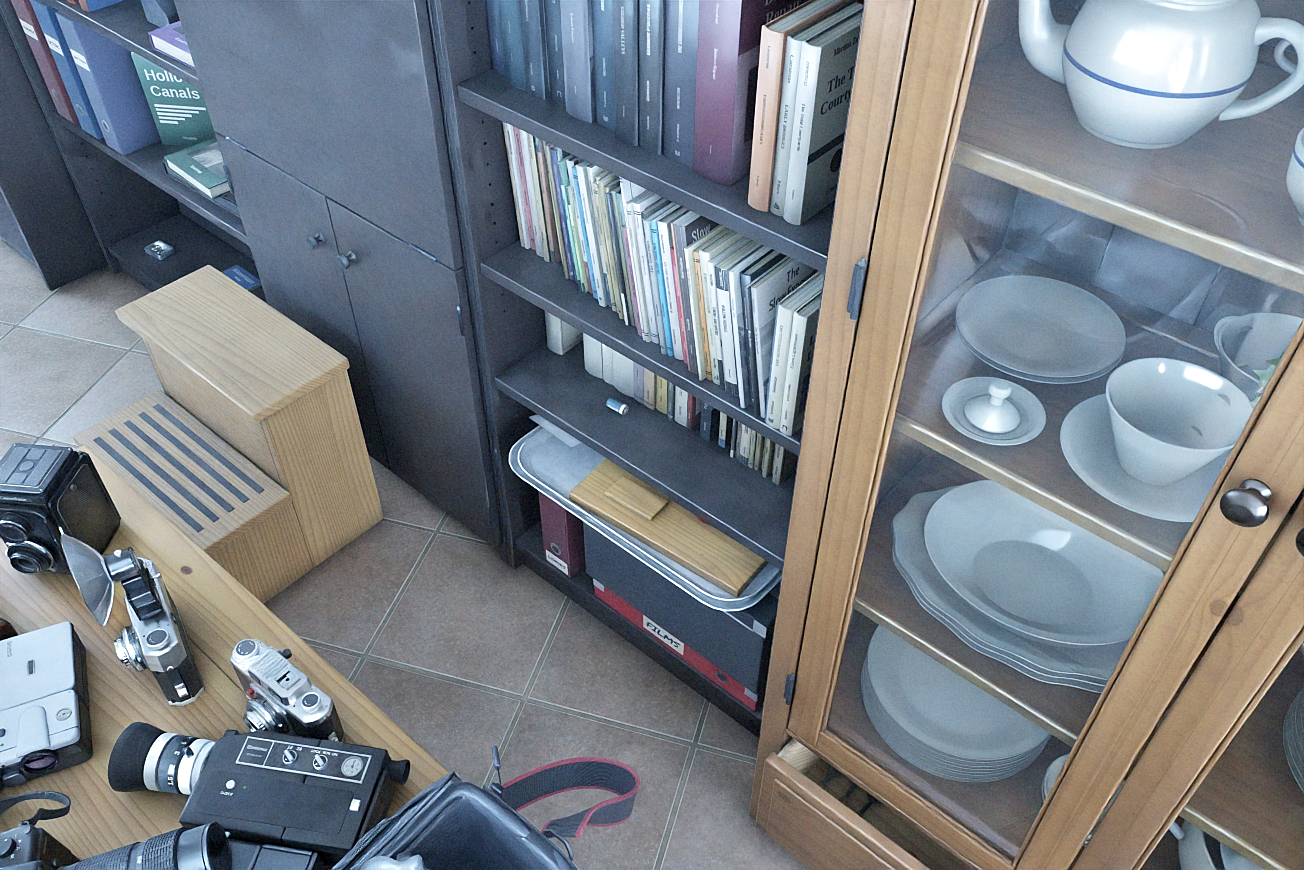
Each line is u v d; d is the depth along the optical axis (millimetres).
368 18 1411
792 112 1108
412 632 1990
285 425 1863
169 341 1917
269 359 1883
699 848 1702
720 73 1151
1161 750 1046
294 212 1855
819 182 1169
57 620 1416
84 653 1372
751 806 1715
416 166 1523
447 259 1601
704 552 1620
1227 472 843
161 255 2669
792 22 1084
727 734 1843
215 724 1308
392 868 874
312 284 1963
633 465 1619
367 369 2002
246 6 1598
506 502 1960
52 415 2397
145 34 2014
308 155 1715
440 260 1616
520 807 1228
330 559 2111
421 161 1507
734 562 1607
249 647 1280
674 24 1165
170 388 2088
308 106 1633
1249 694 940
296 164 1758
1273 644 896
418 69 1397
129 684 1348
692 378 1418
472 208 1538
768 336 1303
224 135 1876
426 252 1628
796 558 1276
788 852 1698
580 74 1301
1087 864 1218
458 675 1924
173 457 1993
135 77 2270
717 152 1215
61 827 1218
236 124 1823
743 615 1624
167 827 1217
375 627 1997
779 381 1298
